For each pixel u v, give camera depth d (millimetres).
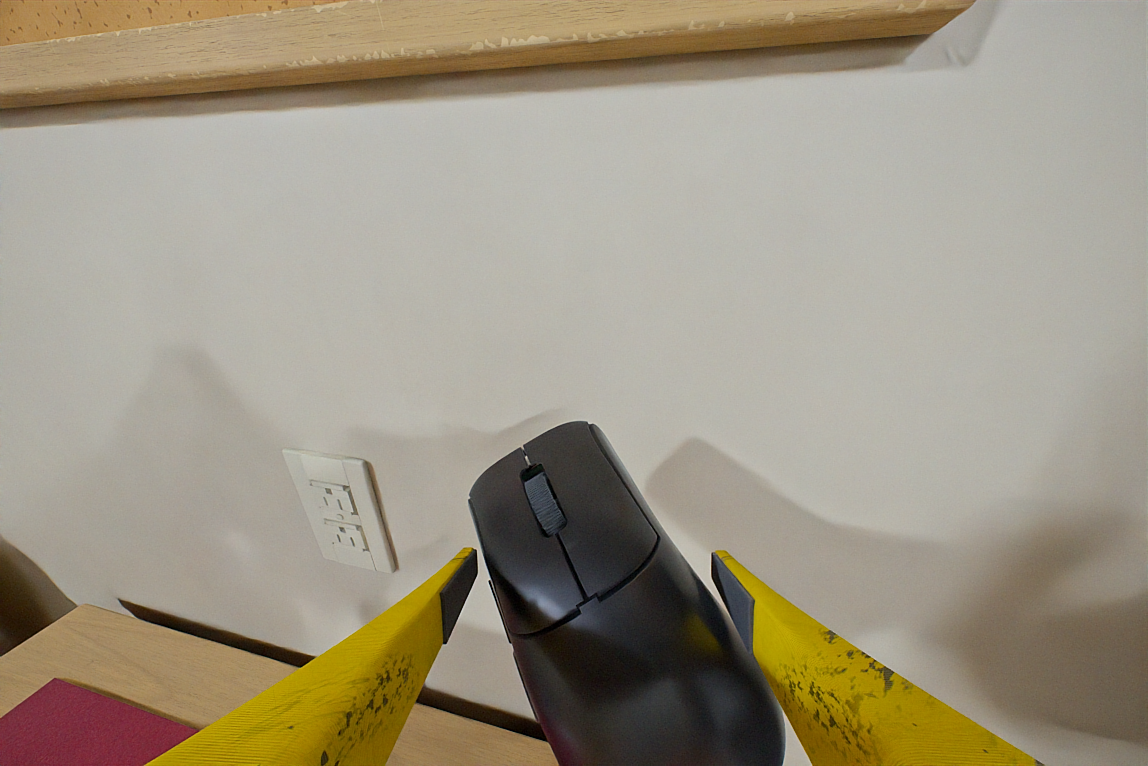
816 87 123
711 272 154
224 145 178
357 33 131
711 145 136
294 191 180
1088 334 135
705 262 153
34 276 248
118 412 294
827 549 200
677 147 138
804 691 63
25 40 165
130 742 326
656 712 79
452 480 242
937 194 128
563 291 172
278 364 232
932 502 175
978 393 151
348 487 265
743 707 81
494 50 125
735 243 148
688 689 80
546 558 97
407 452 240
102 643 407
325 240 188
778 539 204
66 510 393
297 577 344
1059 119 114
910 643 215
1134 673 191
